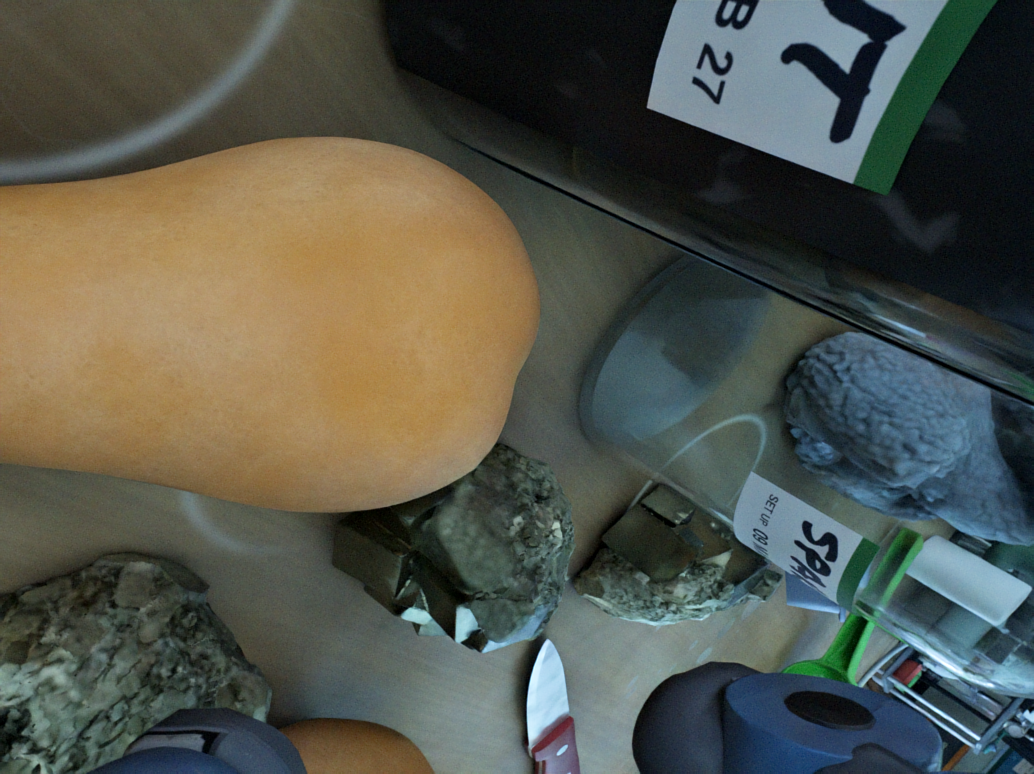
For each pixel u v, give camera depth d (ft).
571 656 1.406
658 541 1.170
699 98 0.414
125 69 0.481
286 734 0.901
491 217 0.458
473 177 0.680
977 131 0.344
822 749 0.332
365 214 0.415
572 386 0.946
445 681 1.167
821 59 0.372
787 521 0.817
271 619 0.846
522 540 0.790
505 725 1.392
